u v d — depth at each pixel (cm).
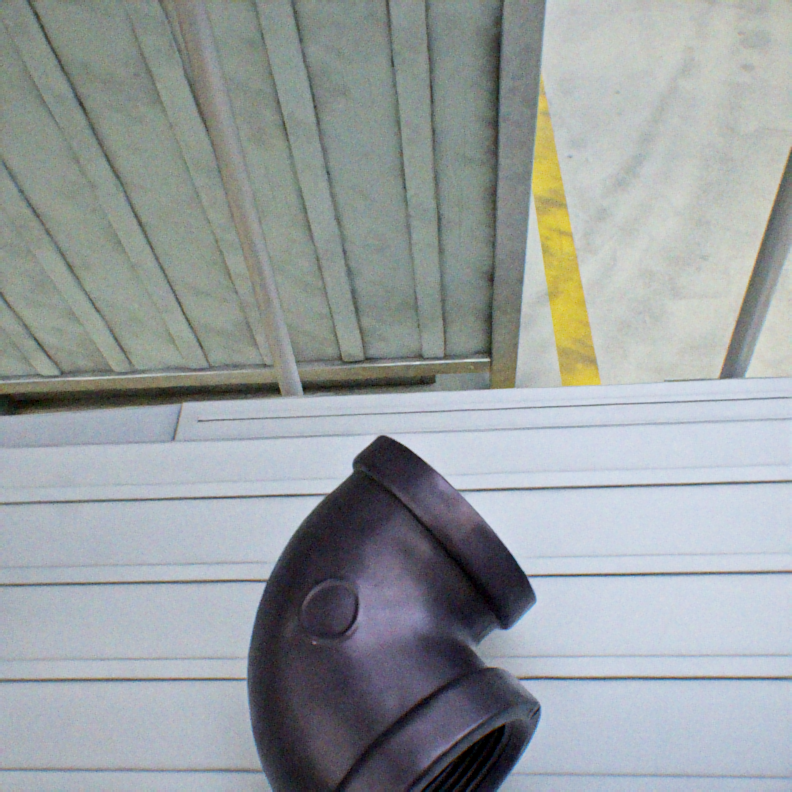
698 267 161.5
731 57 207.1
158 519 24.2
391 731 13.8
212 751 19.8
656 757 18.6
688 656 19.8
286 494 24.1
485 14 84.0
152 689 21.0
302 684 15.2
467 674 15.0
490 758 17.4
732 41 211.7
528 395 55.1
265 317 92.3
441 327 128.9
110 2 84.0
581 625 20.7
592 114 198.5
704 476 22.9
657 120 193.9
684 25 219.4
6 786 19.7
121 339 134.9
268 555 23.0
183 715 20.4
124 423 48.3
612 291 160.0
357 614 15.7
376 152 99.8
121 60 89.7
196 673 20.9
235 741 19.9
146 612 22.4
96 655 21.7
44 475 25.8
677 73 205.4
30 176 104.7
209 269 119.2
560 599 21.2
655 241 167.6
